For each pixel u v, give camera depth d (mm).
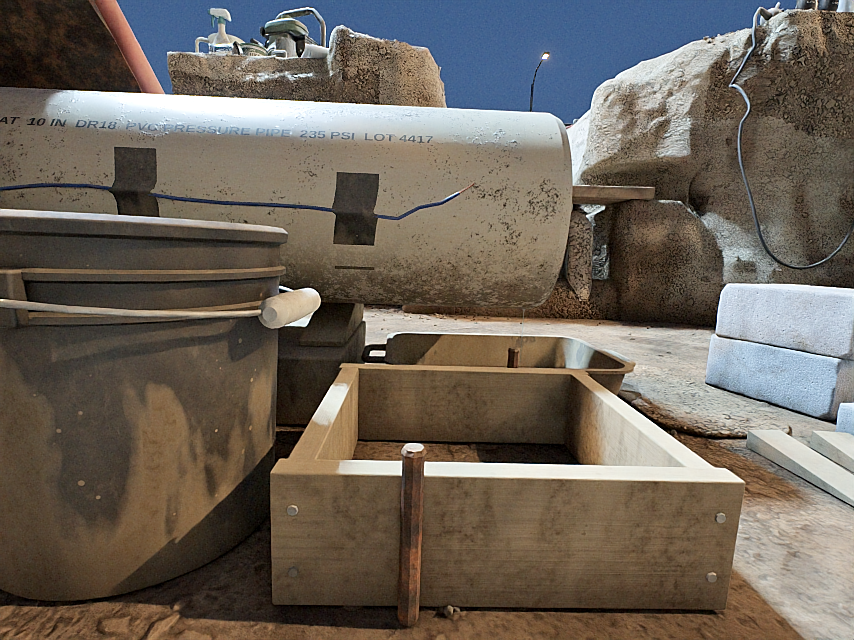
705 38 1573
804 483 471
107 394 262
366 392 522
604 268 1760
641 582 287
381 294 623
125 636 260
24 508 267
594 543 282
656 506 279
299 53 2206
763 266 1521
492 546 280
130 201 531
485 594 286
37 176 525
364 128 554
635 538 282
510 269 580
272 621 275
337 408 384
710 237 1598
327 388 560
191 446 294
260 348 335
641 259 1588
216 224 279
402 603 272
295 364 554
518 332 1304
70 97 566
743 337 762
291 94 1765
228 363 306
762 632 281
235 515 331
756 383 744
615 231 1681
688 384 802
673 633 277
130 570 286
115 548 280
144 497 282
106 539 277
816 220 1538
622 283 1607
